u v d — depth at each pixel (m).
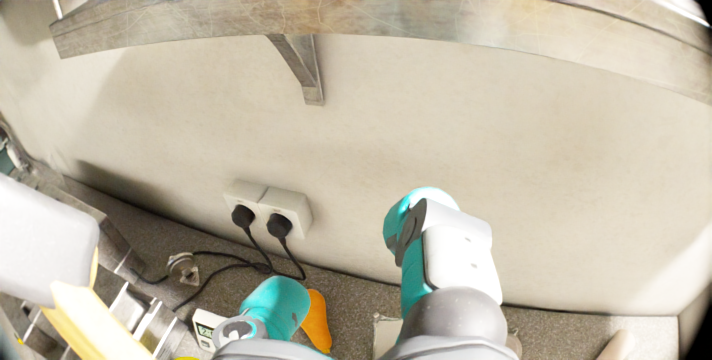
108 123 0.662
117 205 0.907
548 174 0.377
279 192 0.573
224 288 0.687
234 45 0.413
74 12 0.176
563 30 0.096
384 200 0.511
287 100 0.446
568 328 0.516
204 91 0.487
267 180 0.578
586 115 0.308
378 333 0.513
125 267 0.673
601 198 0.365
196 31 0.151
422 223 0.098
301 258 0.724
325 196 0.552
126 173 0.790
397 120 0.409
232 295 0.674
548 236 0.443
